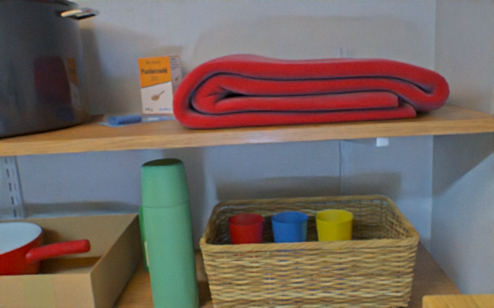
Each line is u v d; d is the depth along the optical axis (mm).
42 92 732
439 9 914
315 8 948
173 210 732
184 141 651
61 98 763
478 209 778
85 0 968
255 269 742
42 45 726
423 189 1014
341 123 657
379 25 948
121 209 1060
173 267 748
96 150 660
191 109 712
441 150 941
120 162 1037
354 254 725
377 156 1004
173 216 733
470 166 802
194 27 968
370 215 1032
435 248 1007
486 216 749
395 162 1005
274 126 667
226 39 970
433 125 628
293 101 660
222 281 756
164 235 736
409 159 1002
